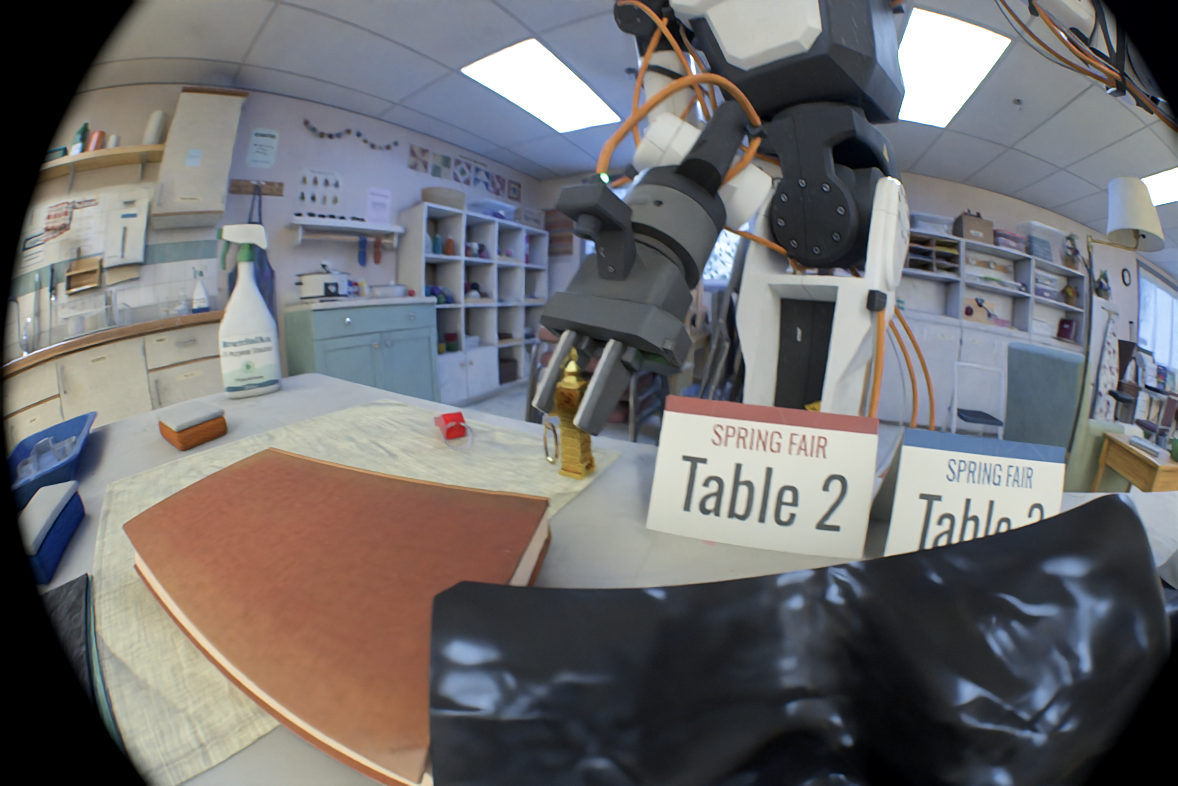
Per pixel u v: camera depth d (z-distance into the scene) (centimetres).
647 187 25.7
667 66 43.3
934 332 236.6
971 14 50.0
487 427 34.6
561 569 16.0
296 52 92.2
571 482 24.6
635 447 31.4
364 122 188.6
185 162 70.7
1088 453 71.6
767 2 22.7
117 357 50.9
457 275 275.1
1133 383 112.5
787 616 9.5
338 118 168.6
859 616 8.2
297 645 6.5
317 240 184.0
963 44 71.5
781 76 27.8
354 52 114.5
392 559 11.5
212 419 23.5
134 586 5.0
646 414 154.6
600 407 24.0
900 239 29.6
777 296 39.1
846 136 27.0
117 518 7.5
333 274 171.4
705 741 7.1
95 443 12.2
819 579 9.8
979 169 180.7
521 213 331.8
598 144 294.5
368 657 7.1
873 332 27.7
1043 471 10.9
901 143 197.7
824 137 28.5
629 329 22.6
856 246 32.7
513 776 5.1
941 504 13.6
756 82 30.1
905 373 253.6
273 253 156.5
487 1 104.7
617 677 7.4
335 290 174.1
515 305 353.9
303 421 31.9
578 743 6.1
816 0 19.7
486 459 27.5
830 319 35.1
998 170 165.8
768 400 41.6
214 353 100.3
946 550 6.9
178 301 101.0
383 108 184.7
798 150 31.3
